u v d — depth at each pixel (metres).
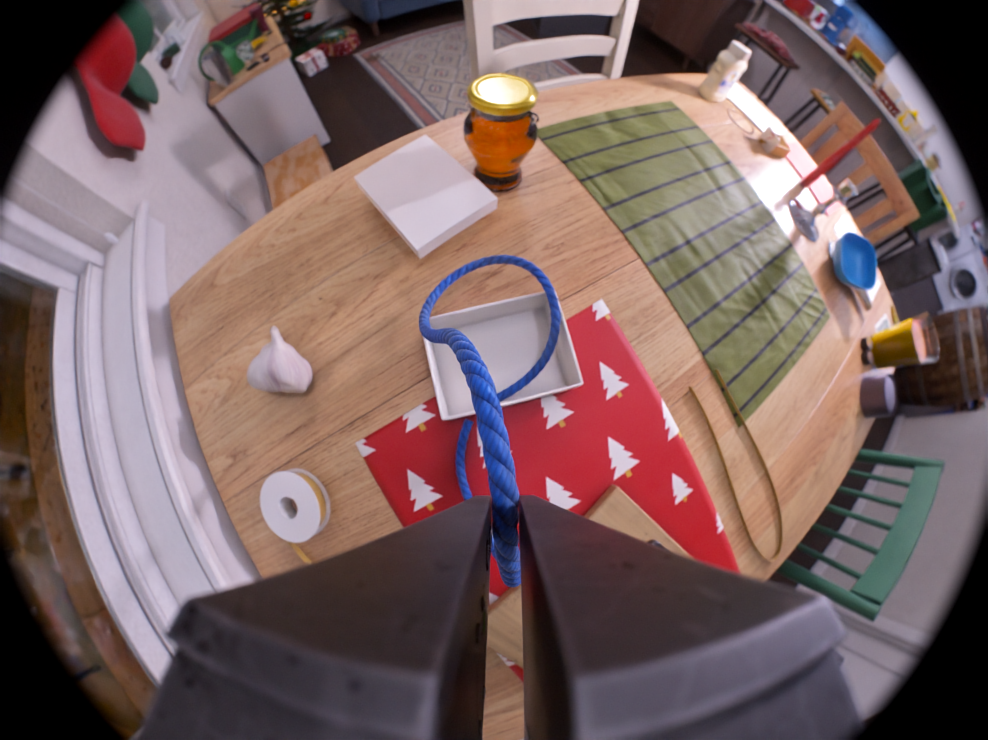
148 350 0.268
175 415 0.294
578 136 0.363
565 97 0.379
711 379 0.317
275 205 0.990
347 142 1.225
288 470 0.293
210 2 0.647
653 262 0.335
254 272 0.327
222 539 0.273
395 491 0.294
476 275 0.328
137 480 0.234
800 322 0.331
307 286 0.324
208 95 0.677
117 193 0.245
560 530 0.055
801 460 0.303
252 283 0.325
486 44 0.373
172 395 0.301
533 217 0.340
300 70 1.360
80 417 0.209
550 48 0.436
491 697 0.256
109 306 0.267
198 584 0.220
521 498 0.094
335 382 0.309
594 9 0.360
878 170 0.342
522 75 1.314
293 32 1.142
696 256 0.338
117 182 0.242
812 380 0.320
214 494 0.302
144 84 0.237
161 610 0.181
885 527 0.240
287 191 1.000
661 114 0.381
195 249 0.478
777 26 0.708
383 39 1.404
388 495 0.294
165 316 0.333
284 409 0.304
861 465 1.027
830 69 0.624
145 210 0.302
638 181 0.353
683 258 0.337
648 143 0.366
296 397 0.306
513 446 0.303
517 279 0.328
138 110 0.273
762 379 0.317
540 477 0.299
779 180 0.376
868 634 0.388
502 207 0.342
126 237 0.286
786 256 0.347
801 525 0.289
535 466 0.301
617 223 0.341
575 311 0.324
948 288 1.111
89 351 0.227
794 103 1.066
